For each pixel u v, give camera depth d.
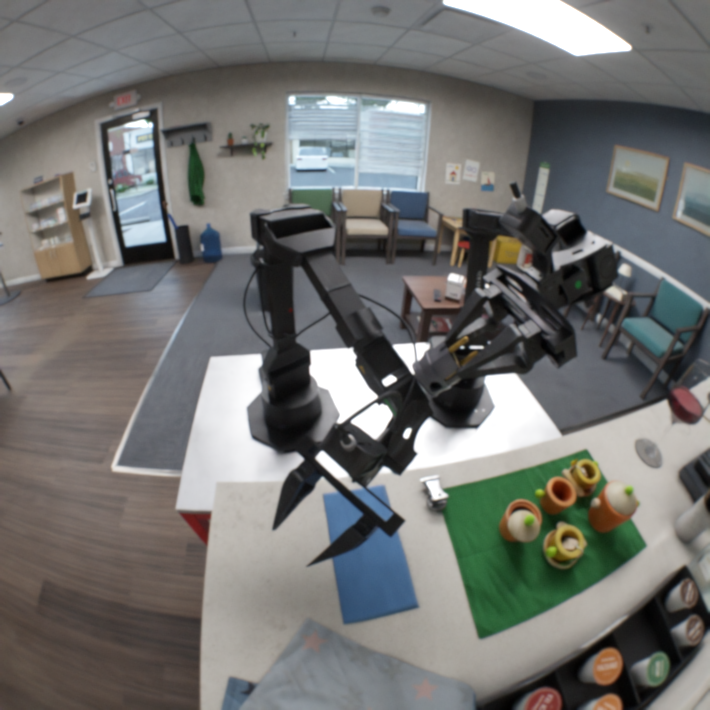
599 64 1.325
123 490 1.226
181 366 2.059
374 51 2.386
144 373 1.969
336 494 0.448
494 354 0.278
